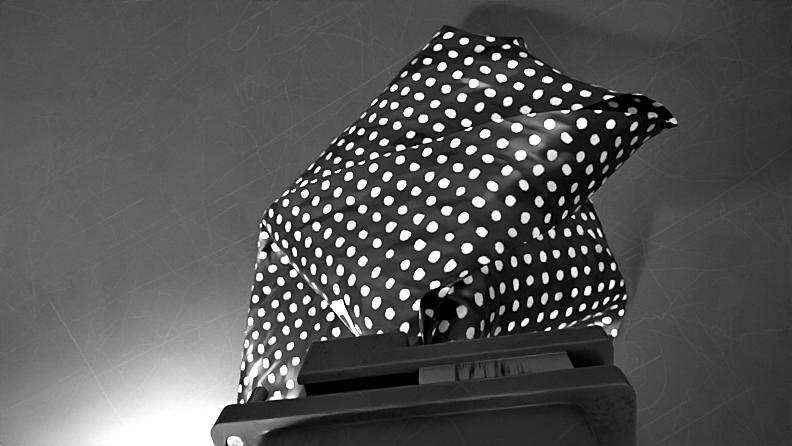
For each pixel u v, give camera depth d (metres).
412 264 0.219
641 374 0.304
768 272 0.300
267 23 0.334
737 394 0.299
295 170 0.329
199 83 0.337
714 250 0.303
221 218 0.332
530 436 0.099
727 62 0.307
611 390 0.104
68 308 0.339
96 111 0.343
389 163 0.256
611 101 0.266
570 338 0.122
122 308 0.335
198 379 0.329
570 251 0.249
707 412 0.300
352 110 0.327
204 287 0.331
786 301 0.298
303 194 0.277
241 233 0.330
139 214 0.337
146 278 0.335
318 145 0.328
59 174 0.343
